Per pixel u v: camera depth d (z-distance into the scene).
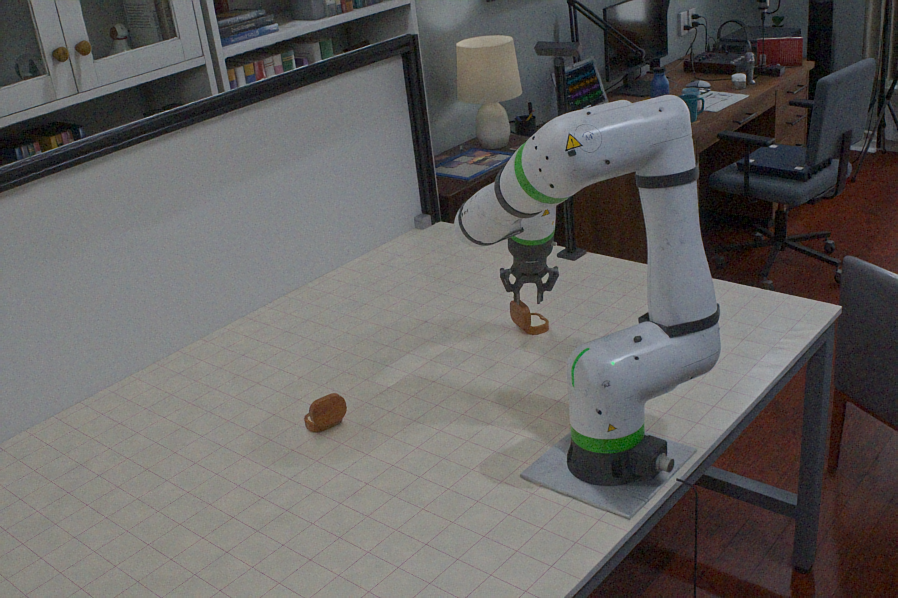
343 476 1.904
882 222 4.678
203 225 2.444
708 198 4.861
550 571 1.600
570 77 4.070
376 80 2.784
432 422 2.043
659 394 1.759
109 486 1.956
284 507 1.834
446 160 3.601
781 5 5.602
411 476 1.880
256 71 2.627
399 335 2.410
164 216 2.351
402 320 2.482
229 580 1.664
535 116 4.173
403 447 1.971
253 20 2.600
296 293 2.702
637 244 3.811
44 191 2.103
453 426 2.020
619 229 3.836
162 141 2.300
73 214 2.168
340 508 1.813
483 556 1.651
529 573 1.601
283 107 2.553
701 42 5.198
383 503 1.813
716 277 4.332
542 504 1.760
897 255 4.335
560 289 2.544
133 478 1.973
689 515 2.911
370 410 2.112
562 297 2.501
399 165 2.934
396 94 2.858
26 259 2.105
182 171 2.362
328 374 2.273
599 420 1.723
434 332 2.404
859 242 4.501
